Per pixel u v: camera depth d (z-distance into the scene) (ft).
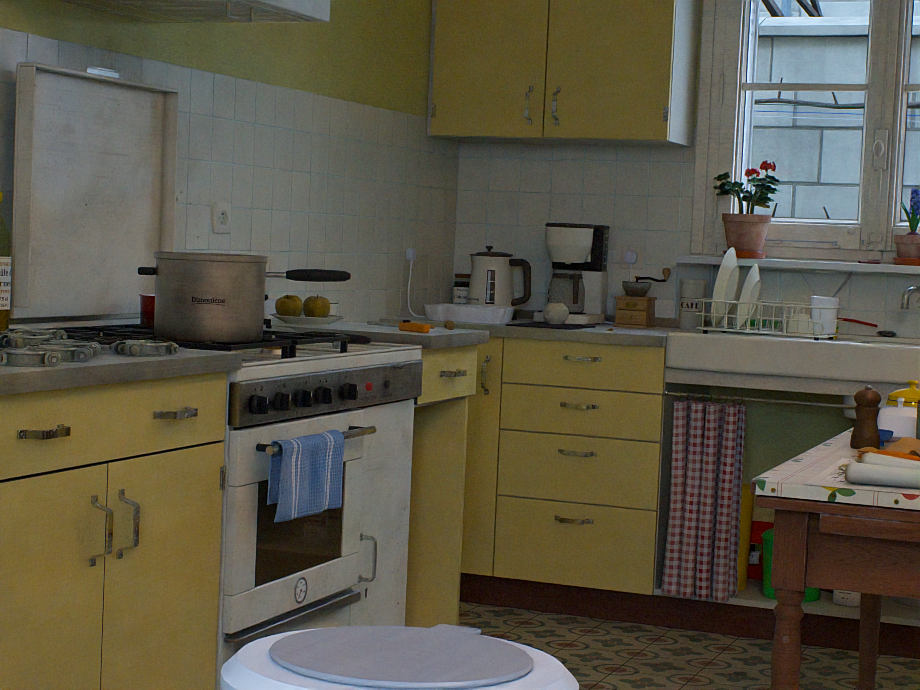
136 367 9.783
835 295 17.948
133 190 12.863
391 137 17.690
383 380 13.029
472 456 17.434
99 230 12.484
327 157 16.369
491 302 18.485
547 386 17.145
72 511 9.466
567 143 18.728
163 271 11.334
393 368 13.187
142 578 10.174
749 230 17.574
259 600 11.406
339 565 12.515
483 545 17.428
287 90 15.544
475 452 17.421
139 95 12.859
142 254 13.030
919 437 10.944
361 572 13.021
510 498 17.303
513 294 18.688
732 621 16.731
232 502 11.046
